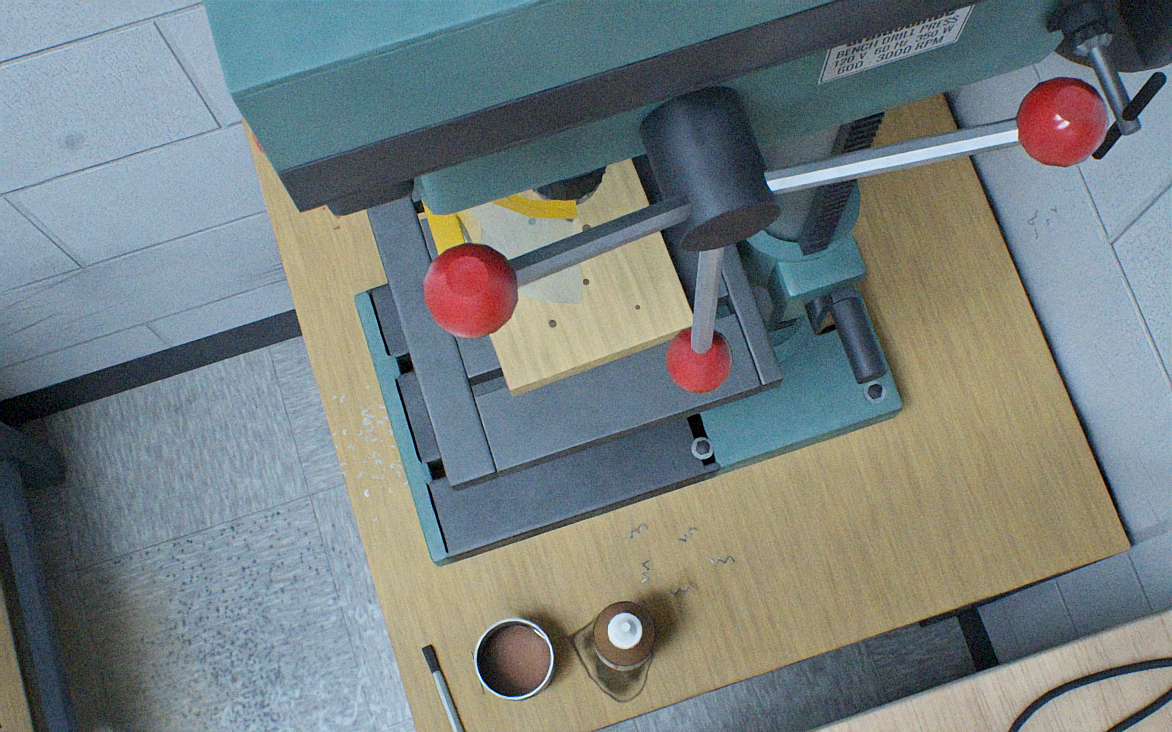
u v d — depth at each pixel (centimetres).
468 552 113.5
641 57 46.3
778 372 89.0
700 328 64.1
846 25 49.0
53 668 162.1
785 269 93.2
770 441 114.9
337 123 43.9
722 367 66.3
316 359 120.6
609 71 46.6
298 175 46.4
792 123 61.6
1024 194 118.7
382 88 42.7
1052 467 117.8
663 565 116.2
